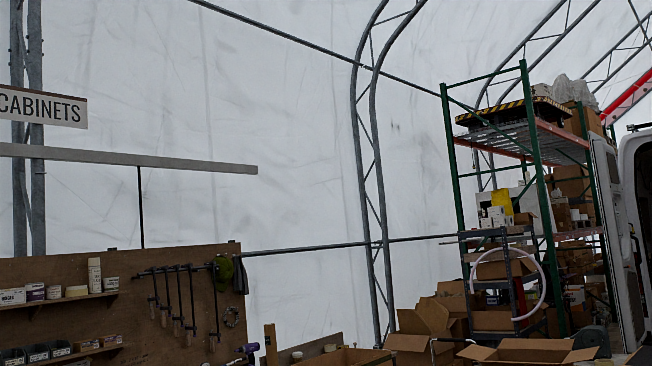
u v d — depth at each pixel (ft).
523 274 16.755
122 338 10.299
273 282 15.643
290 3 17.043
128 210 12.232
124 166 12.341
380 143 21.912
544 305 17.810
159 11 13.650
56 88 11.311
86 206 11.432
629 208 16.981
